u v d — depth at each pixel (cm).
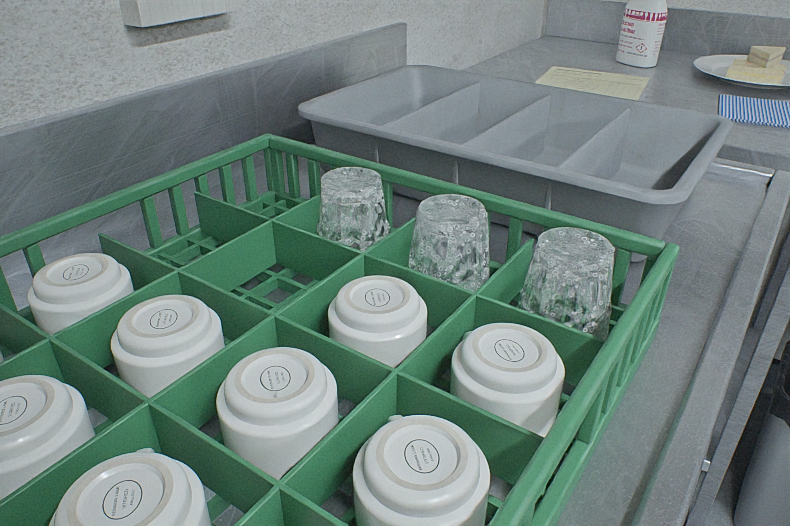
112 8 69.8
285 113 95.1
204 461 39.8
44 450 38.1
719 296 64.7
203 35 80.9
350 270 56.7
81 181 70.8
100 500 33.8
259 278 65.7
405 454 36.7
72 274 53.4
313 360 43.5
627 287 66.0
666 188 87.0
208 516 36.1
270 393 41.0
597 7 159.0
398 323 48.3
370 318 48.0
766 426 126.0
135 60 74.1
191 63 80.7
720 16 144.6
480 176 75.0
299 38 95.6
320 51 97.5
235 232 68.0
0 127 63.8
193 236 71.3
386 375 44.5
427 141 75.2
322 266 62.0
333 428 42.9
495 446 41.1
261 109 90.7
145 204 64.7
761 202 84.3
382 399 43.1
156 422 41.6
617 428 48.7
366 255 57.7
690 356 56.3
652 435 48.1
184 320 47.8
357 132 82.9
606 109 91.8
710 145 74.7
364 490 35.7
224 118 85.5
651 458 46.2
